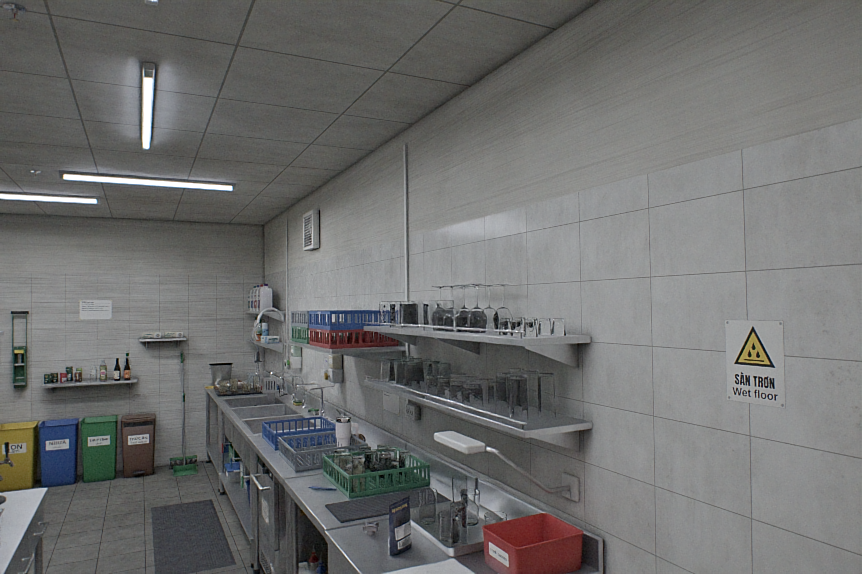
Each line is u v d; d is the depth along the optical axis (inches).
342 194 167.20
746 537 55.41
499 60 91.57
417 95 106.60
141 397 247.30
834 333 48.37
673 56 63.28
